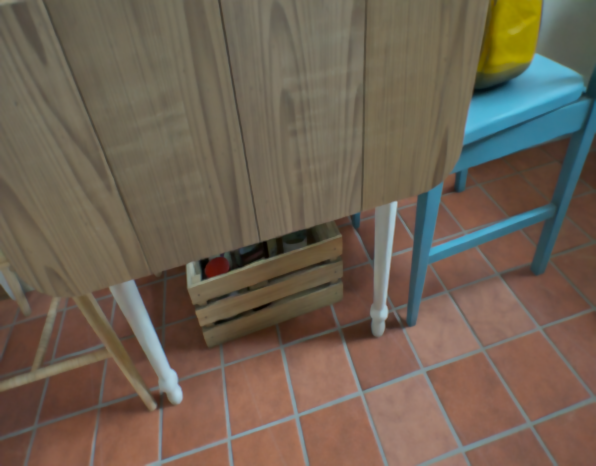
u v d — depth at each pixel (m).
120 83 0.420
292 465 0.753
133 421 0.854
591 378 0.794
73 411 0.888
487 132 0.656
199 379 0.905
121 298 0.657
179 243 0.554
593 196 1.155
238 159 0.506
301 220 0.587
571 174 0.805
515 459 0.712
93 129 0.440
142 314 0.701
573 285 0.953
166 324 1.029
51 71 0.397
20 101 0.405
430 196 0.705
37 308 1.124
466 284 0.996
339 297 0.994
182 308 1.057
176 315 1.043
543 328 0.884
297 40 0.443
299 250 0.869
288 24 0.431
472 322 0.917
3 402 0.926
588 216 1.102
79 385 0.933
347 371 0.874
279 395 0.855
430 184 0.613
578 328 0.873
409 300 0.892
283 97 0.476
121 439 0.830
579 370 0.808
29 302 1.144
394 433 0.771
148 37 0.403
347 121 0.516
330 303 1.001
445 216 1.174
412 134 0.553
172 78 0.431
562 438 0.726
